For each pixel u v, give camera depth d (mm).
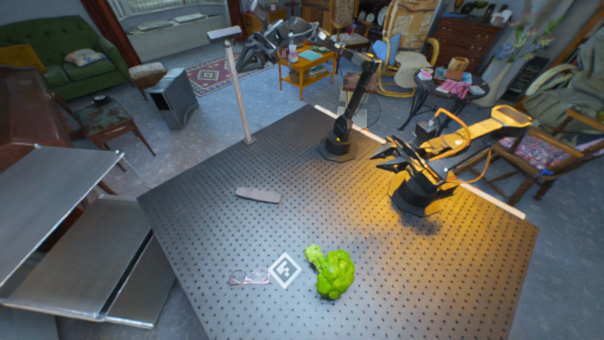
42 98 1532
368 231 782
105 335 1214
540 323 1231
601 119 1695
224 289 658
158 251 1513
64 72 2757
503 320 598
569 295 1324
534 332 1203
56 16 2793
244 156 1053
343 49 685
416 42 2728
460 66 2081
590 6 2144
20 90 1588
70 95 2737
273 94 3037
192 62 3839
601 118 1696
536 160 1477
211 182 944
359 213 833
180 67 3698
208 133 2452
